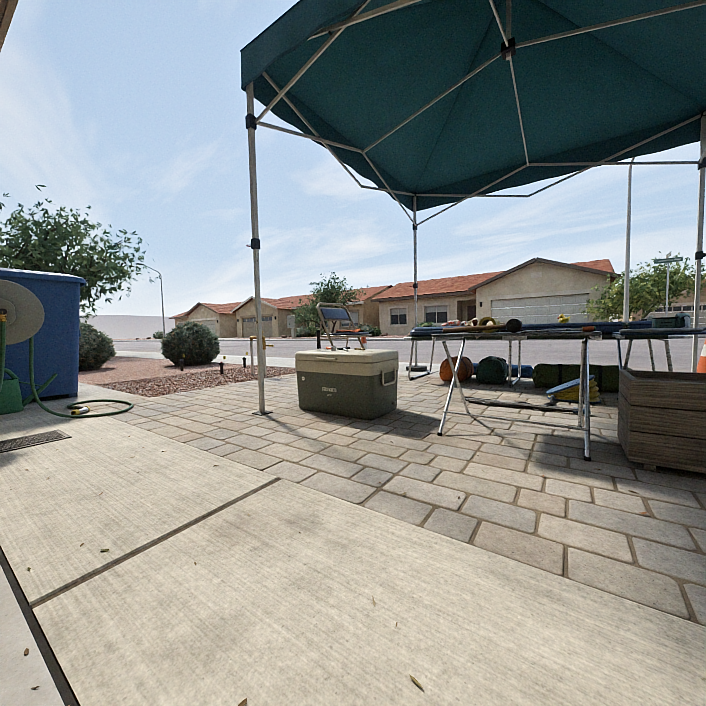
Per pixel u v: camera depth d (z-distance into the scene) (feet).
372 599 1.859
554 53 7.405
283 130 6.522
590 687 1.373
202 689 1.402
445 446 4.282
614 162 8.690
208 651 1.571
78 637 1.656
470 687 1.386
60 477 3.578
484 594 1.875
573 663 1.474
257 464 3.827
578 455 3.875
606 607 1.765
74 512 2.853
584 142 9.071
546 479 3.302
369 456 4.001
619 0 5.881
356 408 5.705
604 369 7.574
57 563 2.208
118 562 2.234
